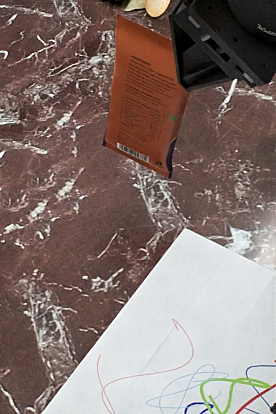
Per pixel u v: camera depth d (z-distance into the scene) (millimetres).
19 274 776
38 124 901
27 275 775
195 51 572
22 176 855
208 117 888
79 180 845
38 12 1027
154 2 1007
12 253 792
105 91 926
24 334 734
